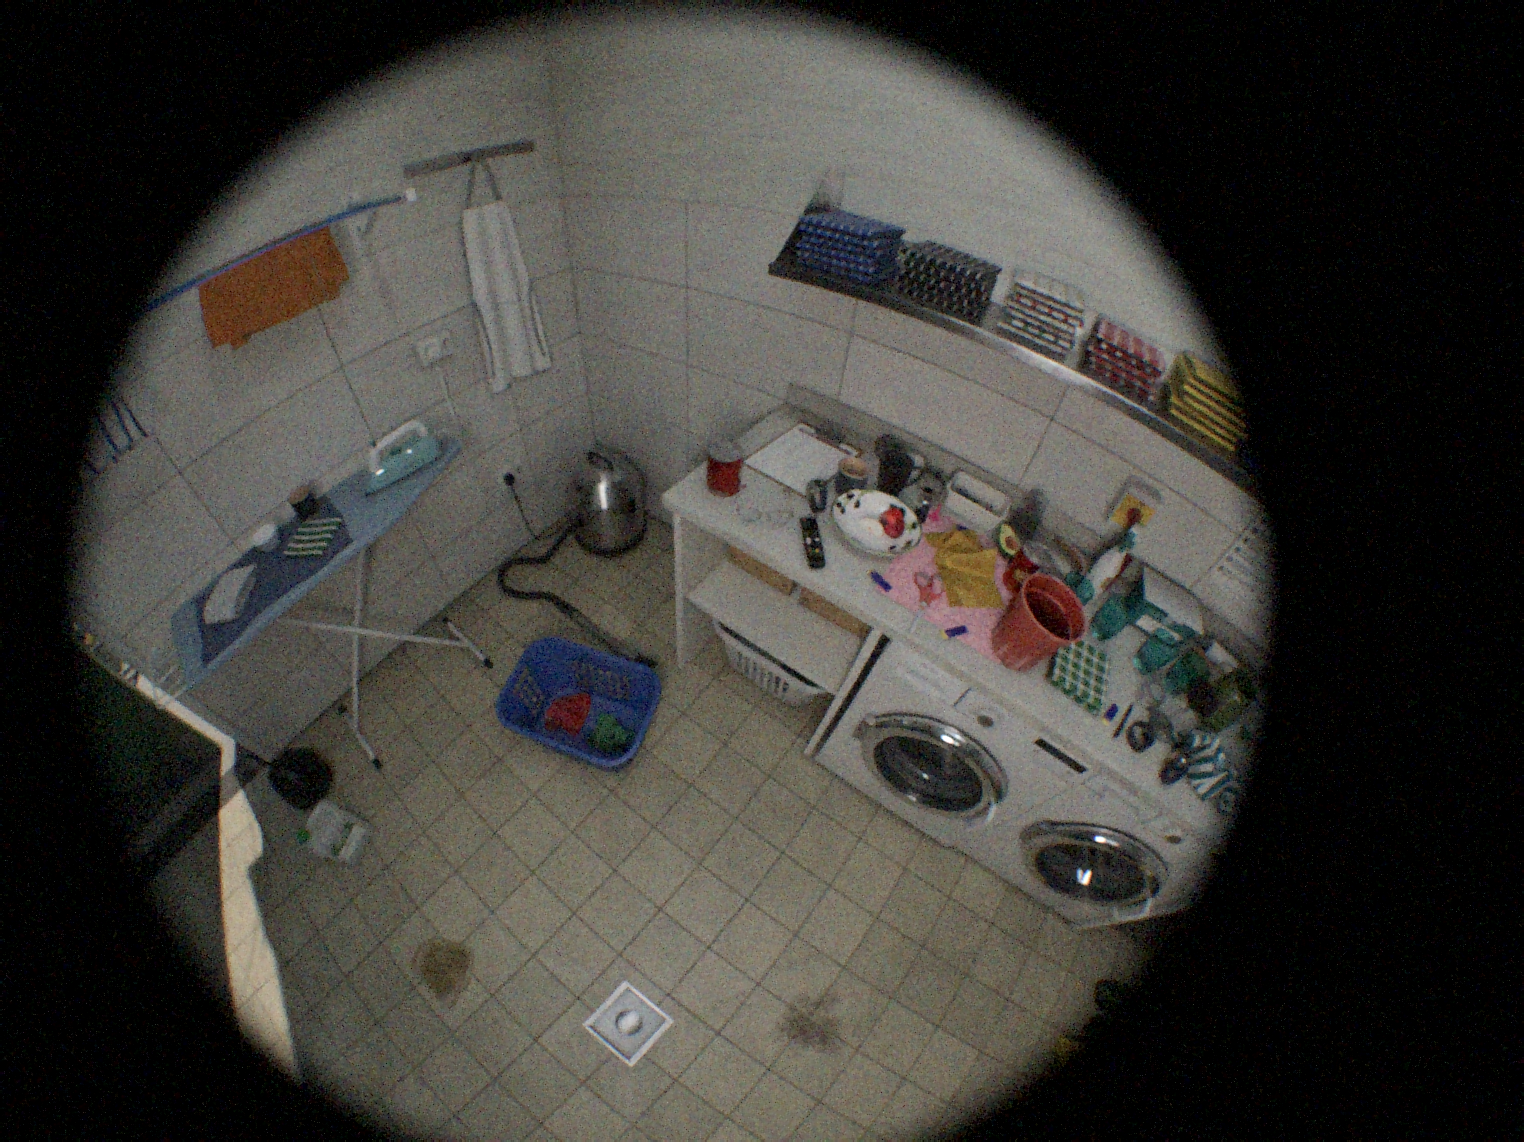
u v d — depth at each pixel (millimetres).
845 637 1484
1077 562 1050
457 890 1424
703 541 1500
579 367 2057
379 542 1712
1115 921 1007
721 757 1729
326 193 899
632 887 1450
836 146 867
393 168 990
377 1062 1024
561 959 1299
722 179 1109
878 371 1242
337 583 1634
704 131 1022
